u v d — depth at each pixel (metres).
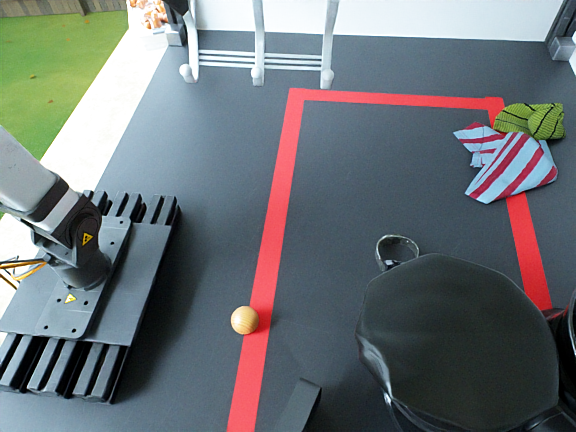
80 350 0.598
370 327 0.513
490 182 0.766
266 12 1.057
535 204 0.742
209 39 1.084
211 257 0.700
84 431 0.551
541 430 0.514
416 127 0.867
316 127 0.877
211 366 0.595
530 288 0.648
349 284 0.662
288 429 0.476
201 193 0.782
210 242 0.718
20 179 0.452
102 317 0.593
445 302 0.525
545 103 0.897
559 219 0.721
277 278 0.673
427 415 0.431
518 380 0.438
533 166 0.771
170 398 0.571
